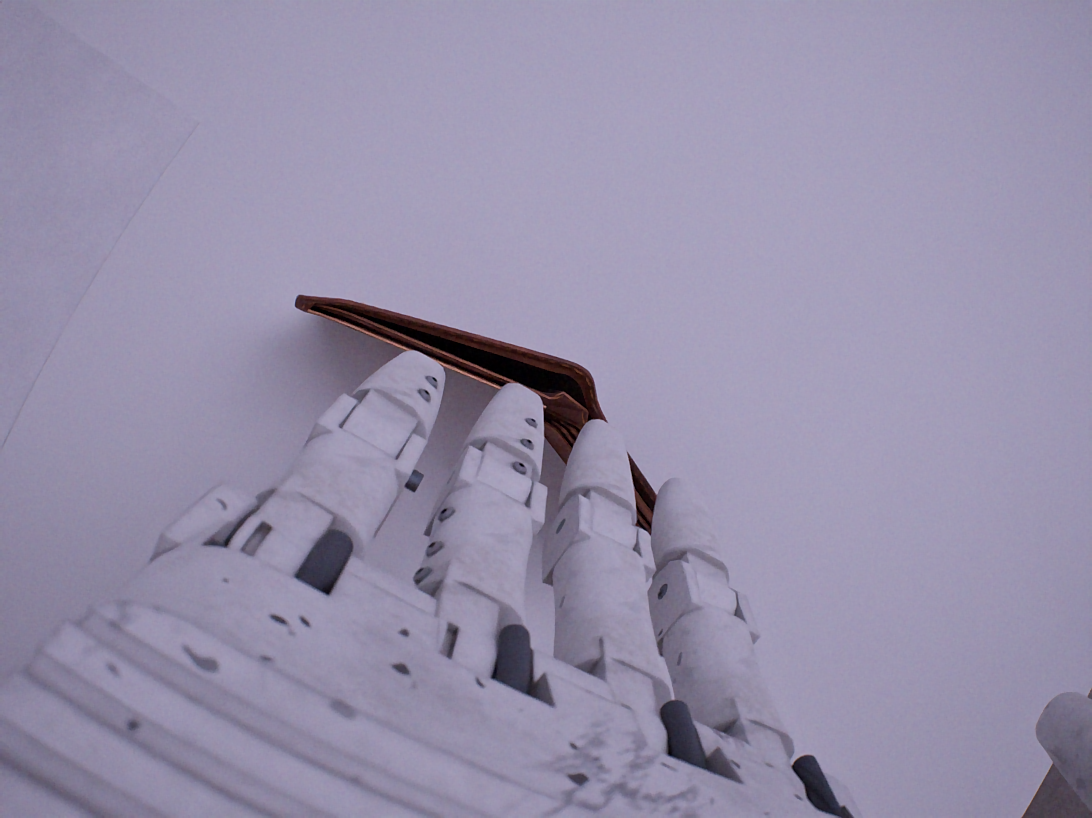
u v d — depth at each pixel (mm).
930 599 257
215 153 178
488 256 200
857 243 230
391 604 55
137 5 166
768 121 217
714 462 225
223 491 60
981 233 245
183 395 183
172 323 181
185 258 180
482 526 87
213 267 182
